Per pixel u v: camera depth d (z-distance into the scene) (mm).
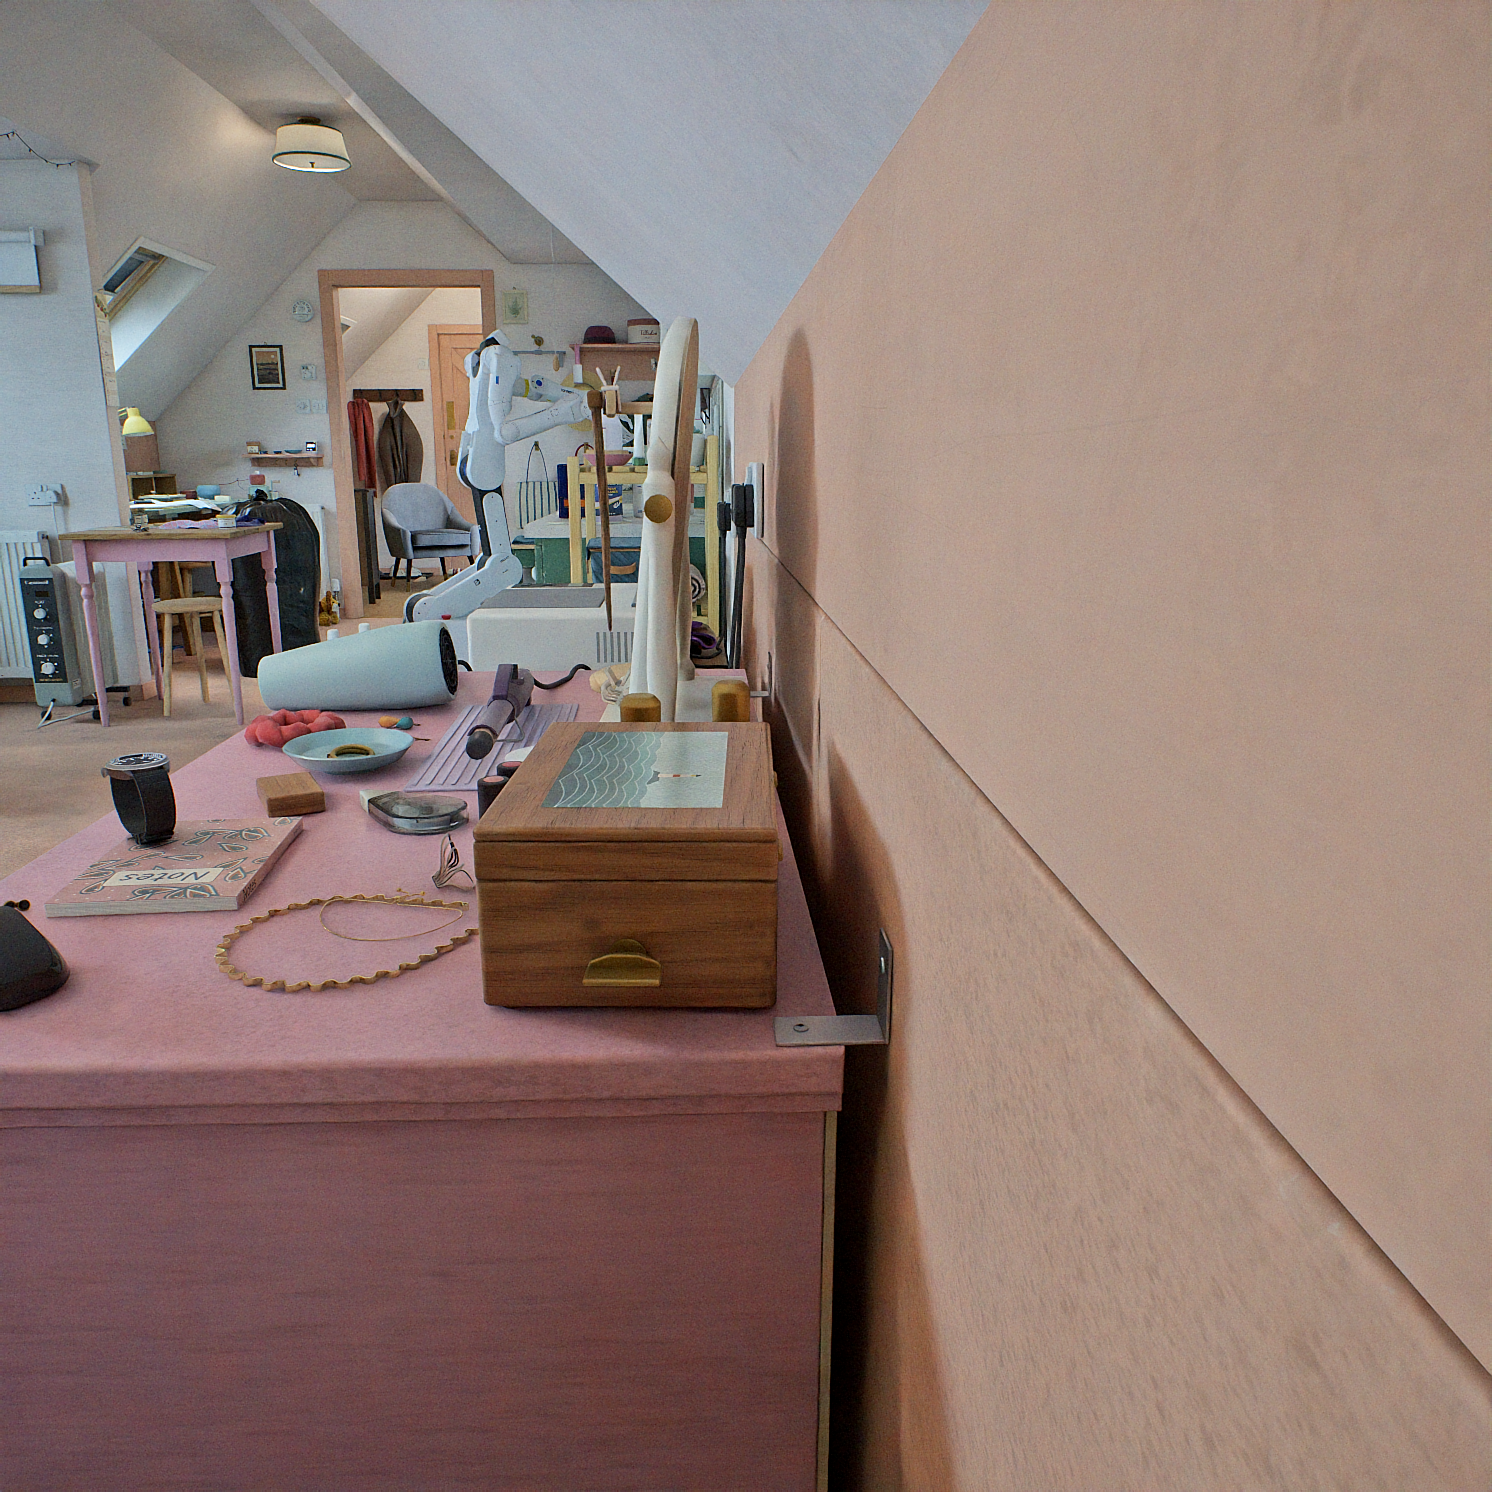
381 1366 565
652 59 657
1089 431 254
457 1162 538
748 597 1733
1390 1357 145
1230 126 185
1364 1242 156
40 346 4631
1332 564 158
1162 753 216
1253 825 181
